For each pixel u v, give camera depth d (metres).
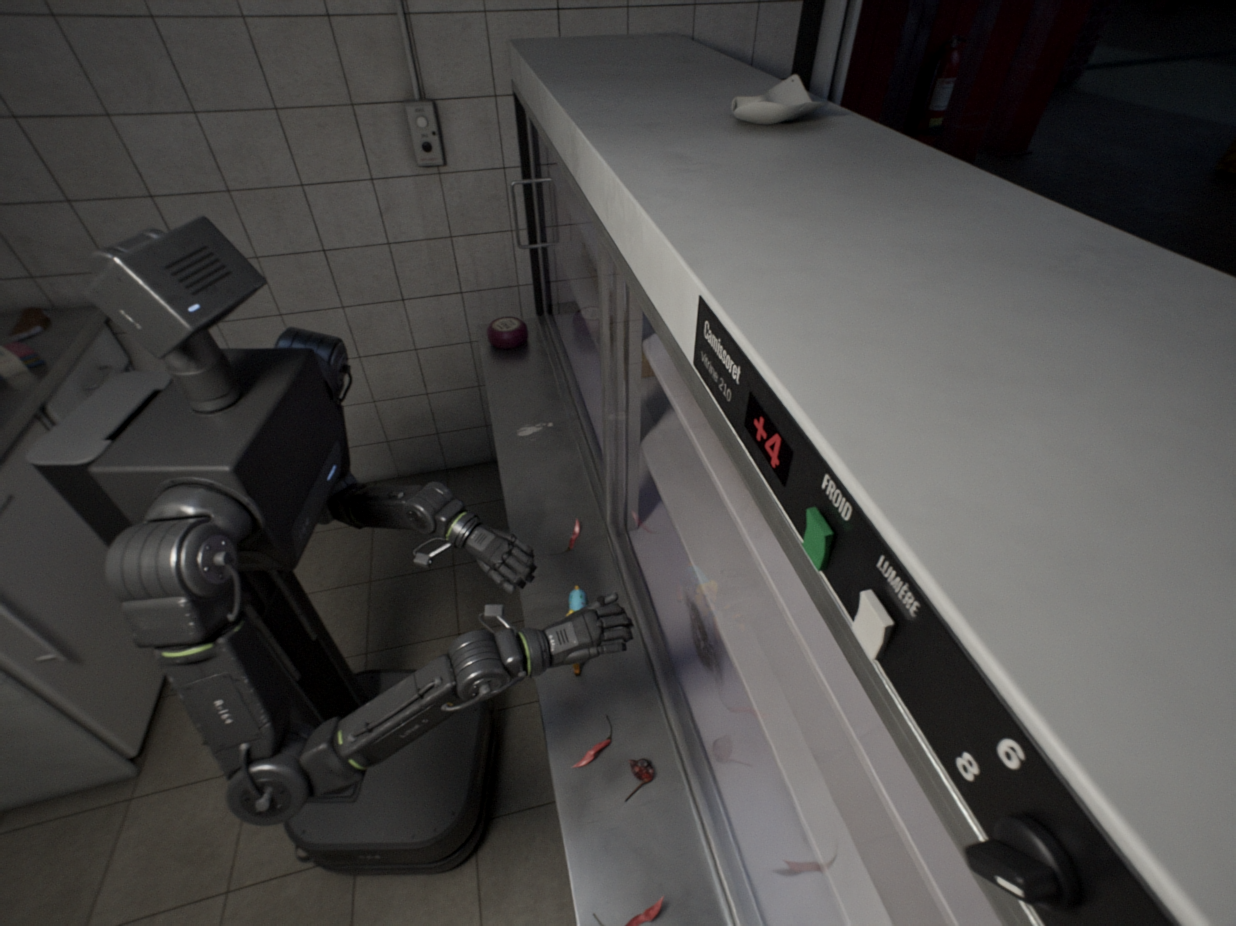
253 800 0.745
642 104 1.060
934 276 0.559
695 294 0.562
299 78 1.647
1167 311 0.509
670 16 1.763
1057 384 0.432
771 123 0.940
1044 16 5.379
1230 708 0.258
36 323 1.779
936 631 0.303
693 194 0.721
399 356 2.255
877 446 0.382
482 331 2.080
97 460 0.713
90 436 0.772
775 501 0.473
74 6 1.468
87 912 1.498
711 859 0.910
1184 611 0.292
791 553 0.458
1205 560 0.315
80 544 1.637
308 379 0.882
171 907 1.499
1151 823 0.226
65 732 1.519
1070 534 0.328
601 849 0.934
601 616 0.850
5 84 1.528
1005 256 0.592
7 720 1.440
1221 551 0.320
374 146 1.793
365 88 1.696
